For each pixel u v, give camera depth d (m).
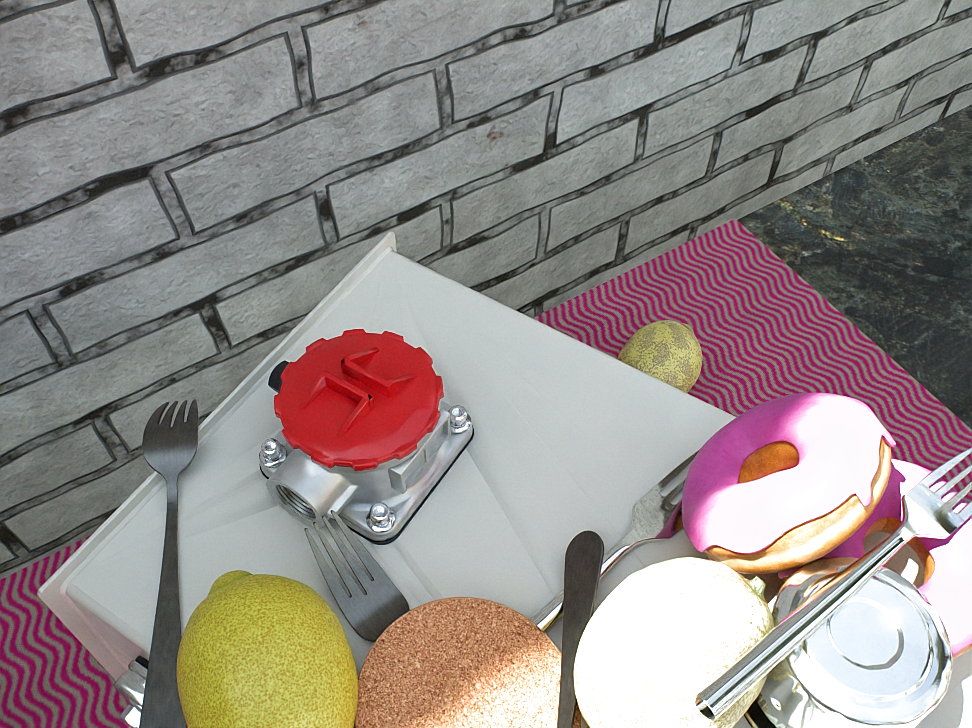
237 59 0.819
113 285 0.914
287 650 0.372
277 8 0.807
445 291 0.578
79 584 0.461
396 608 0.452
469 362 0.545
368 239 1.074
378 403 0.461
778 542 0.403
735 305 0.972
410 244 1.121
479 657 0.421
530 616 0.453
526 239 1.247
